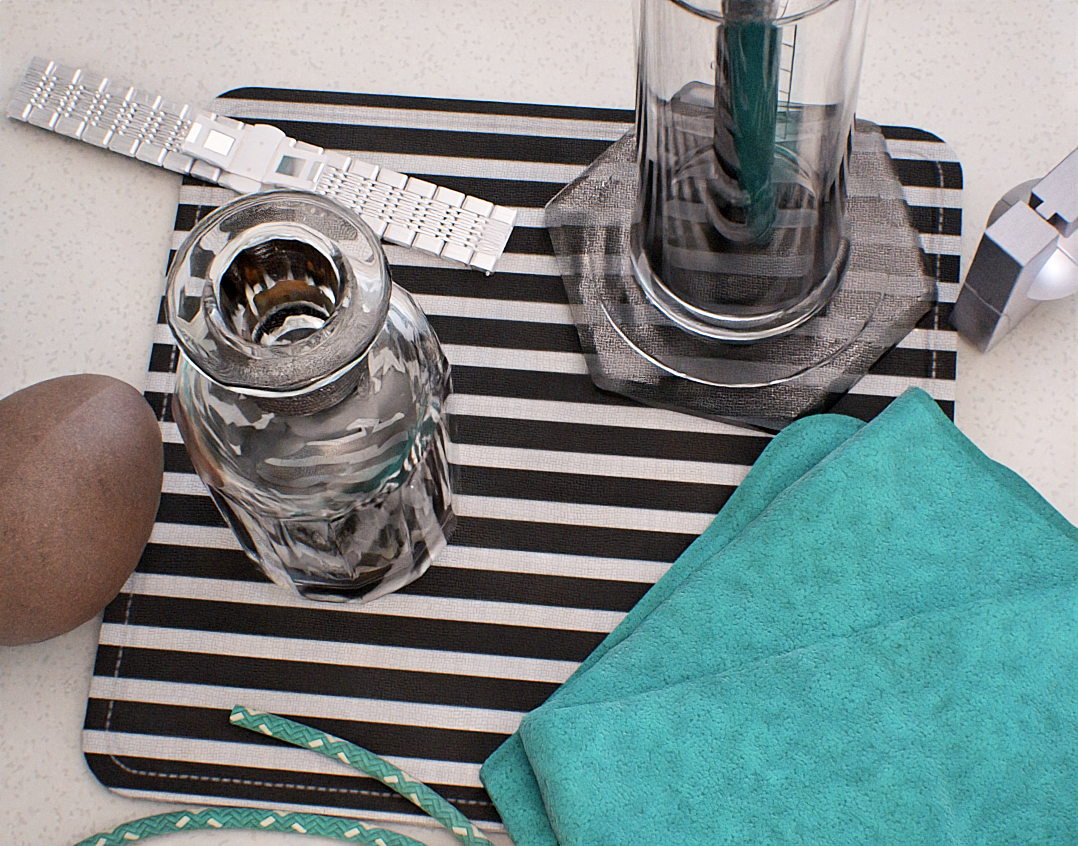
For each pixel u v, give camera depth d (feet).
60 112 2.343
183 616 2.141
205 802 2.073
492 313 2.240
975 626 2.034
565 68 2.354
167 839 2.075
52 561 2.006
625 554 2.139
